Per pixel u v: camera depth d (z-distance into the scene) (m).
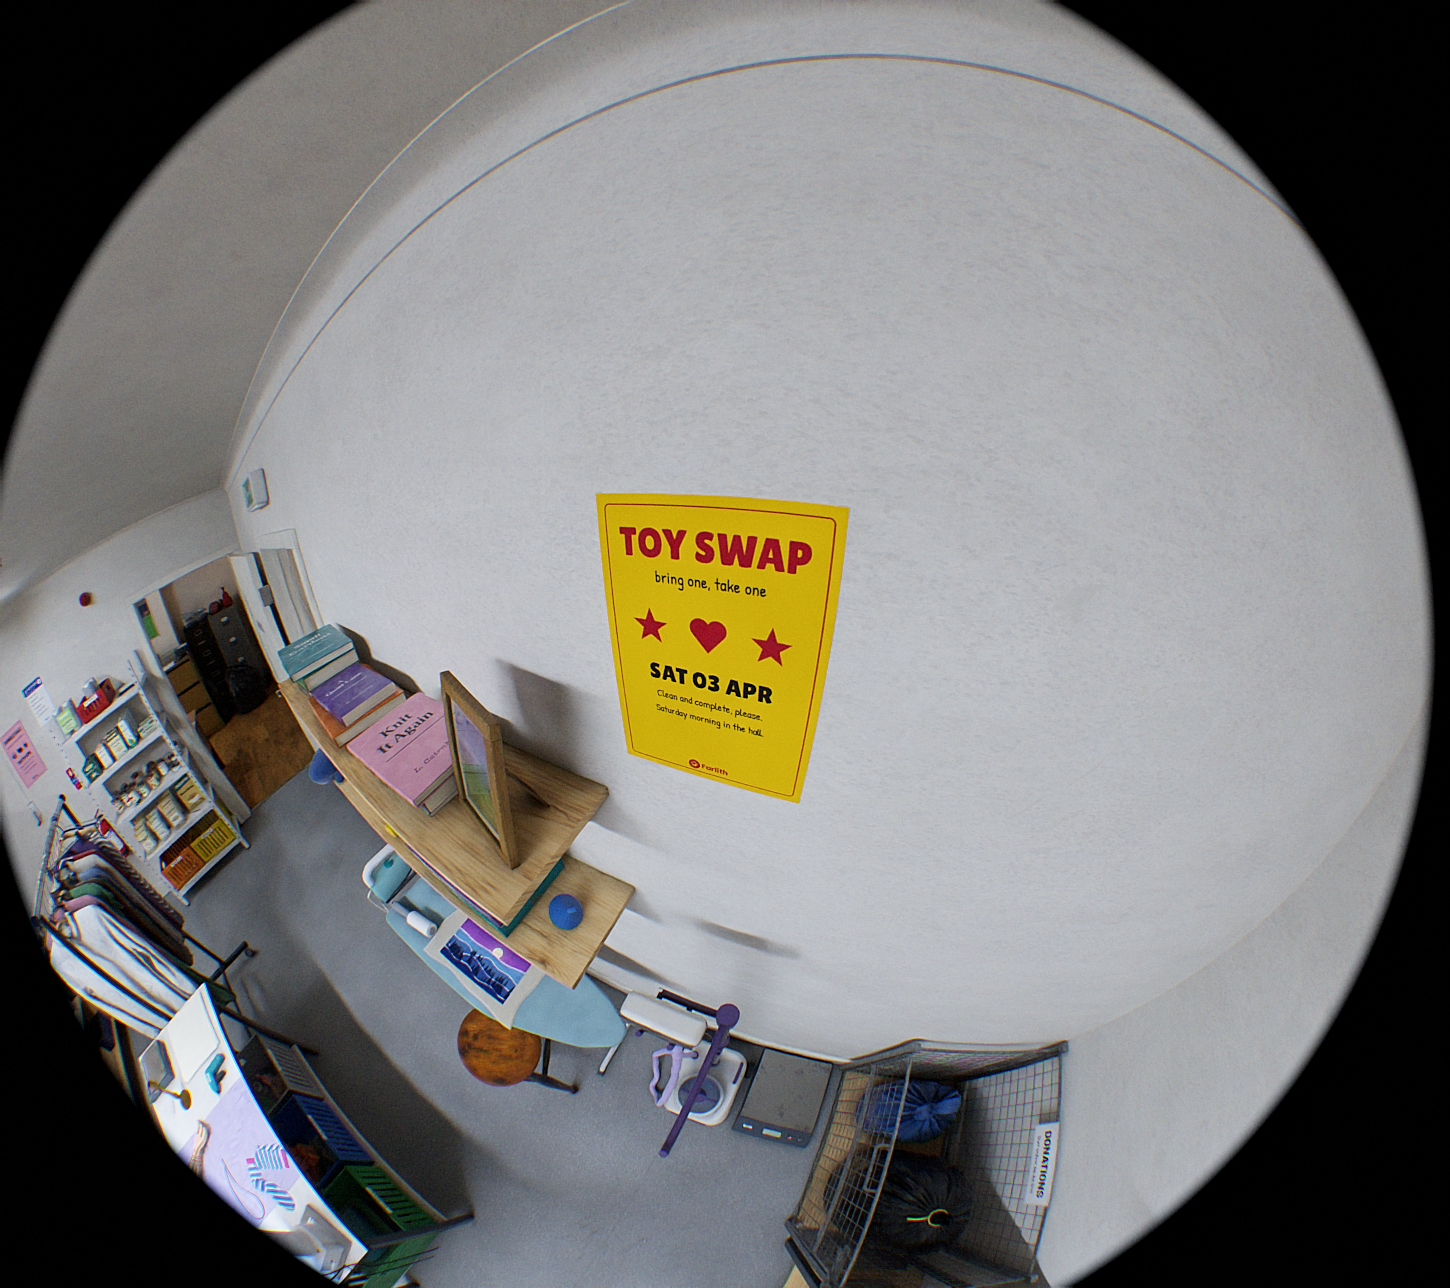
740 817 0.436
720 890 0.544
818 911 0.481
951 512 0.220
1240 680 0.137
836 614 0.285
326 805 2.093
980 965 0.425
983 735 0.277
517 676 0.482
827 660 0.304
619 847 0.596
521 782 0.449
